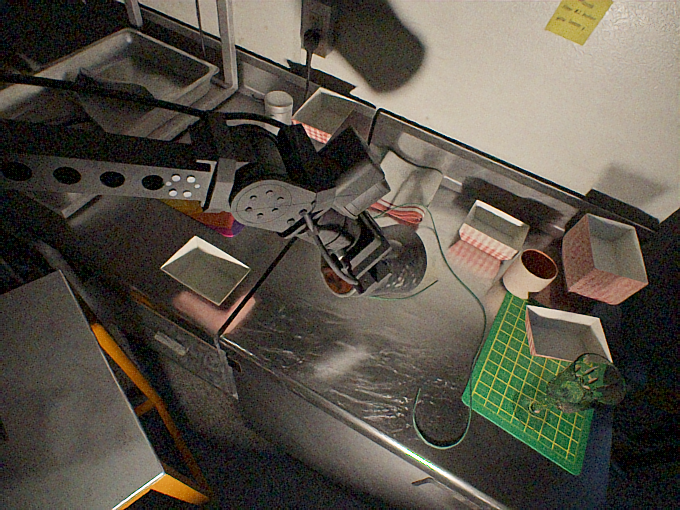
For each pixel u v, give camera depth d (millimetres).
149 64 1124
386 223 927
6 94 901
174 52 1075
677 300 1000
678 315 1028
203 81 1012
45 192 824
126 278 758
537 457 668
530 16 737
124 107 1002
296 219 368
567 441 688
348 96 1046
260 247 840
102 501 539
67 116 885
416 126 1011
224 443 1434
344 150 363
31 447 564
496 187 976
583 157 868
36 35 1523
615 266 830
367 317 778
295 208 354
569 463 667
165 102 305
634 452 1532
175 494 716
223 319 736
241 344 713
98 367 638
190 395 1513
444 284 848
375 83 982
